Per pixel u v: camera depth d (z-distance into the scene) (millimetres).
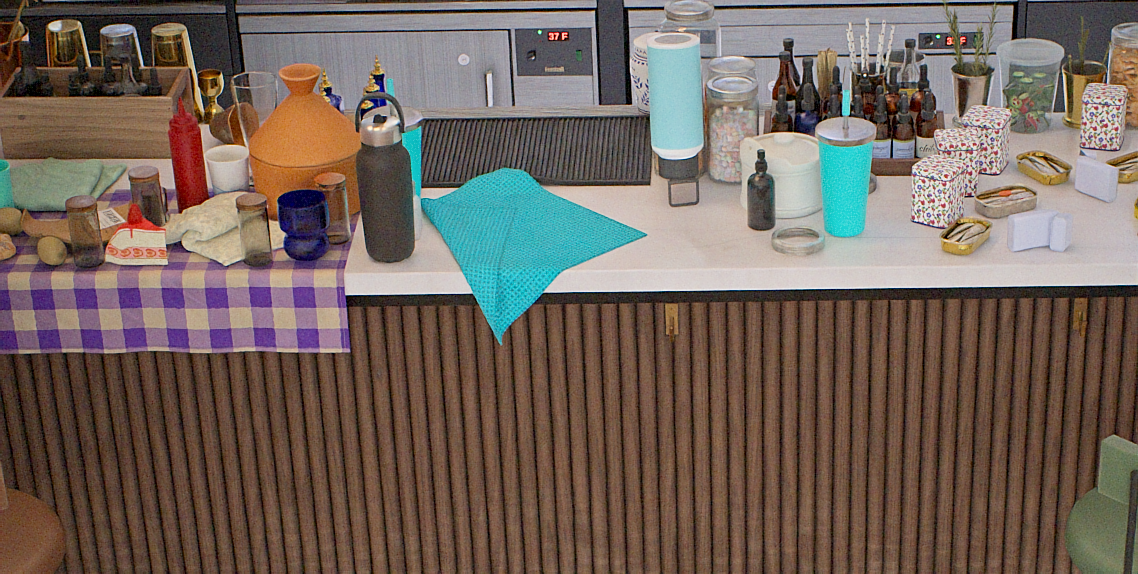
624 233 4403
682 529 4835
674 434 4741
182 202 4473
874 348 4637
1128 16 5951
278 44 6002
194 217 4354
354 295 4347
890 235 4383
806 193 4438
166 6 5957
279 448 4750
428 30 5990
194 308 4319
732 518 4823
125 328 4342
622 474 4781
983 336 4622
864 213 4374
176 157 4430
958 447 4744
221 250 4336
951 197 4379
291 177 4412
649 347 4637
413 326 4618
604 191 4561
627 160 4656
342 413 4713
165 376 4673
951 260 4296
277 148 4408
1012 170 4607
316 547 4868
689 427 4725
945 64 6015
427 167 4658
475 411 4708
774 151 4432
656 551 4861
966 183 4496
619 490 4792
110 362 4659
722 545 4852
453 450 4750
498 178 4576
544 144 4721
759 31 5977
